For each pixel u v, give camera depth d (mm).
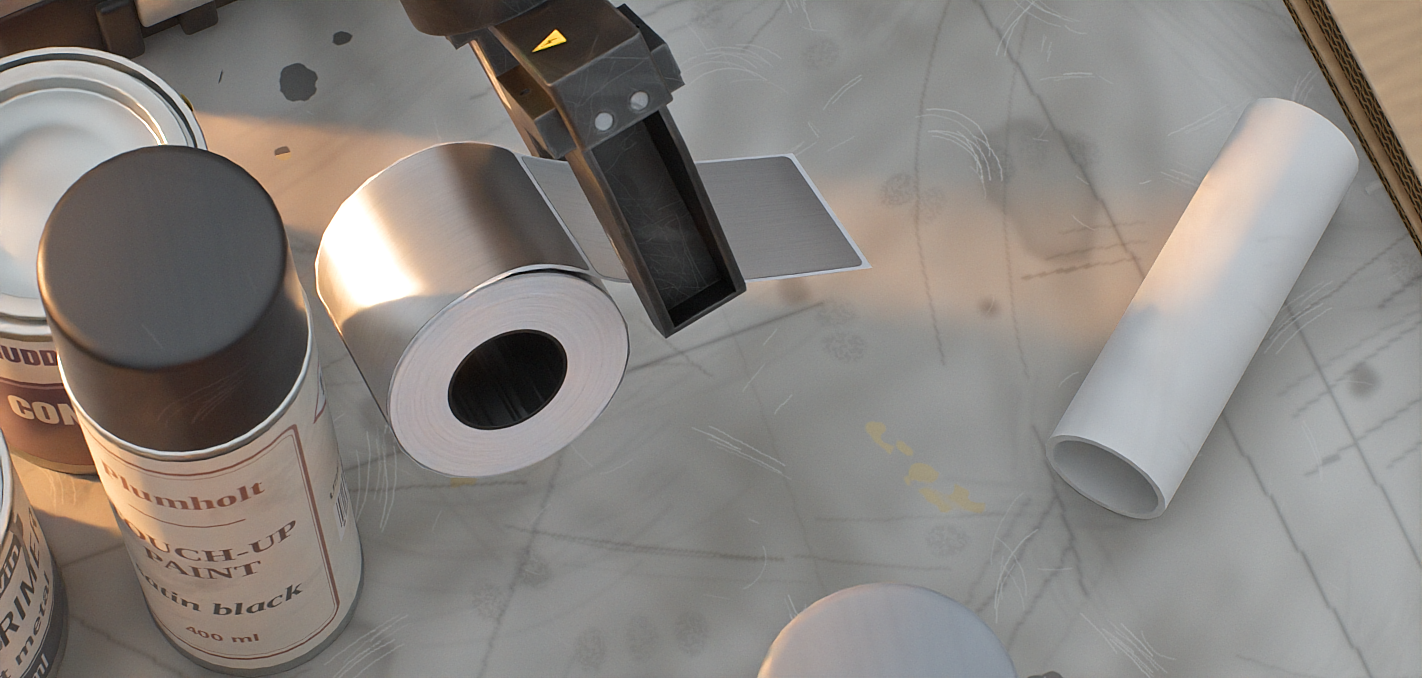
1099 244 1080
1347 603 1029
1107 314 1070
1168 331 1024
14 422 1024
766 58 1109
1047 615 1028
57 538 1038
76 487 1045
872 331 1068
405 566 1034
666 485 1046
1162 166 1092
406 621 1027
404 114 1100
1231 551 1036
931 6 1117
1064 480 1042
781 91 1103
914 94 1103
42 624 994
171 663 1021
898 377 1061
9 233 977
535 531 1039
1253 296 1033
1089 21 1115
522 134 982
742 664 1021
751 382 1060
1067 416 1023
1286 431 1053
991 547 1037
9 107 996
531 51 867
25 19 1059
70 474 1047
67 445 1029
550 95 854
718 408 1056
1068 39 1112
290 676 1019
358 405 1057
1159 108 1101
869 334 1067
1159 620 1027
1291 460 1049
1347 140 1057
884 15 1116
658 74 855
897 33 1113
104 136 992
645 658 1022
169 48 1111
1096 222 1084
